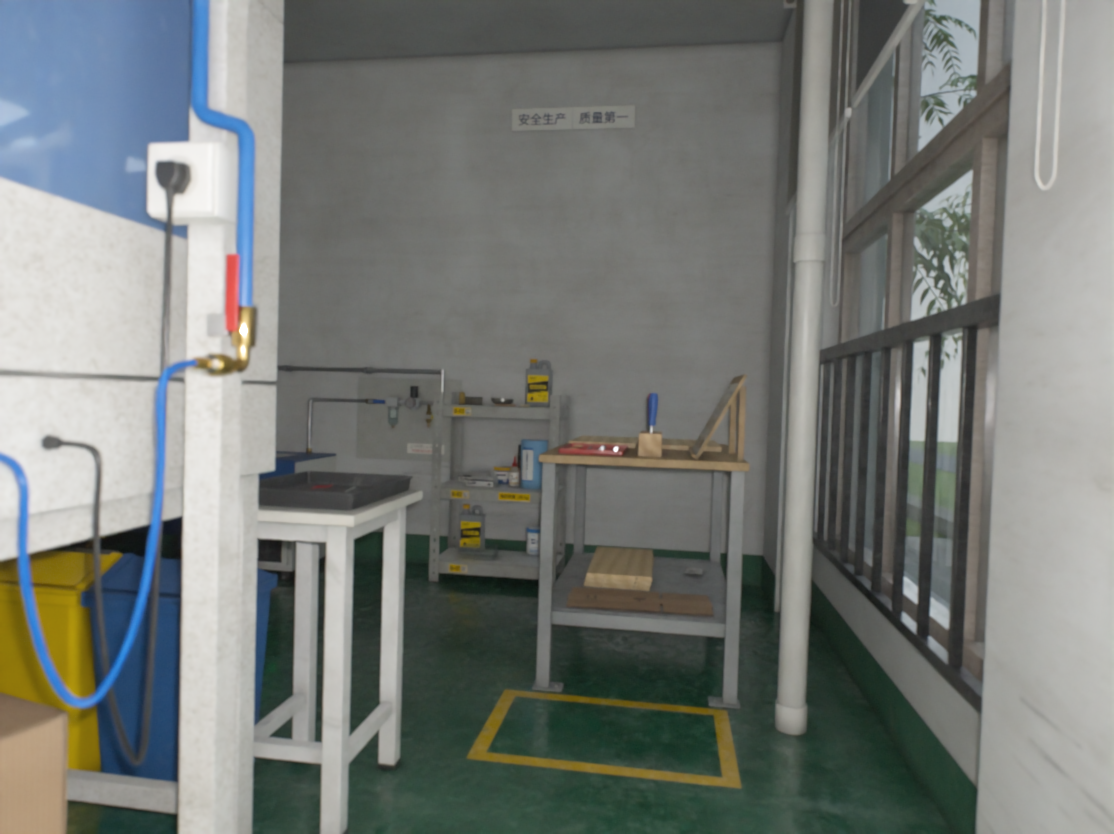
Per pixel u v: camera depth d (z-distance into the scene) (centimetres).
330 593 146.6
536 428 380.7
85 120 136.4
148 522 106.2
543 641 228.4
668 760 186.2
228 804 101.0
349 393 396.1
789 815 163.0
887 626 209.9
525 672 242.2
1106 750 80.3
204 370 86.0
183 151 90.1
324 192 395.7
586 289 375.0
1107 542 81.4
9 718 97.0
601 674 242.4
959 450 146.6
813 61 198.4
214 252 95.6
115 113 135.4
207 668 97.1
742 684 237.4
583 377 376.3
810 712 217.5
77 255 88.1
